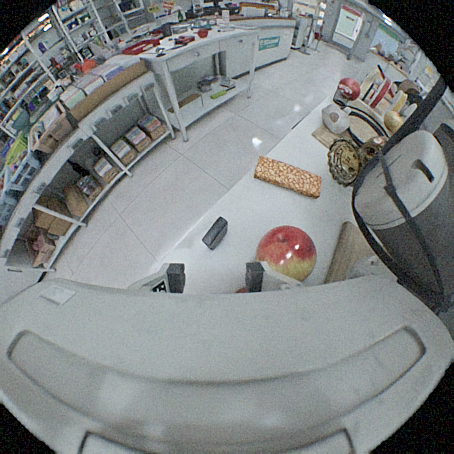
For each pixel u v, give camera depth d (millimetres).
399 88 502
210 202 1272
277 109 1515
